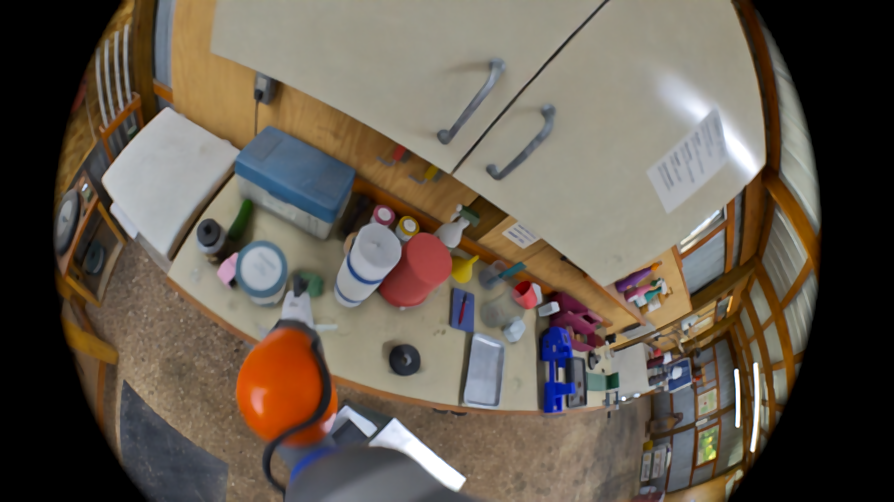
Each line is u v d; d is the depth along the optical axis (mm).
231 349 916
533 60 237
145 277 662
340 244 745
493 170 356
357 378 572
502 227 921
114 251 466
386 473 109
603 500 1436
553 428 1785
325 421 190
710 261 1020
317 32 233
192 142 543
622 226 402
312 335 304
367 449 130
